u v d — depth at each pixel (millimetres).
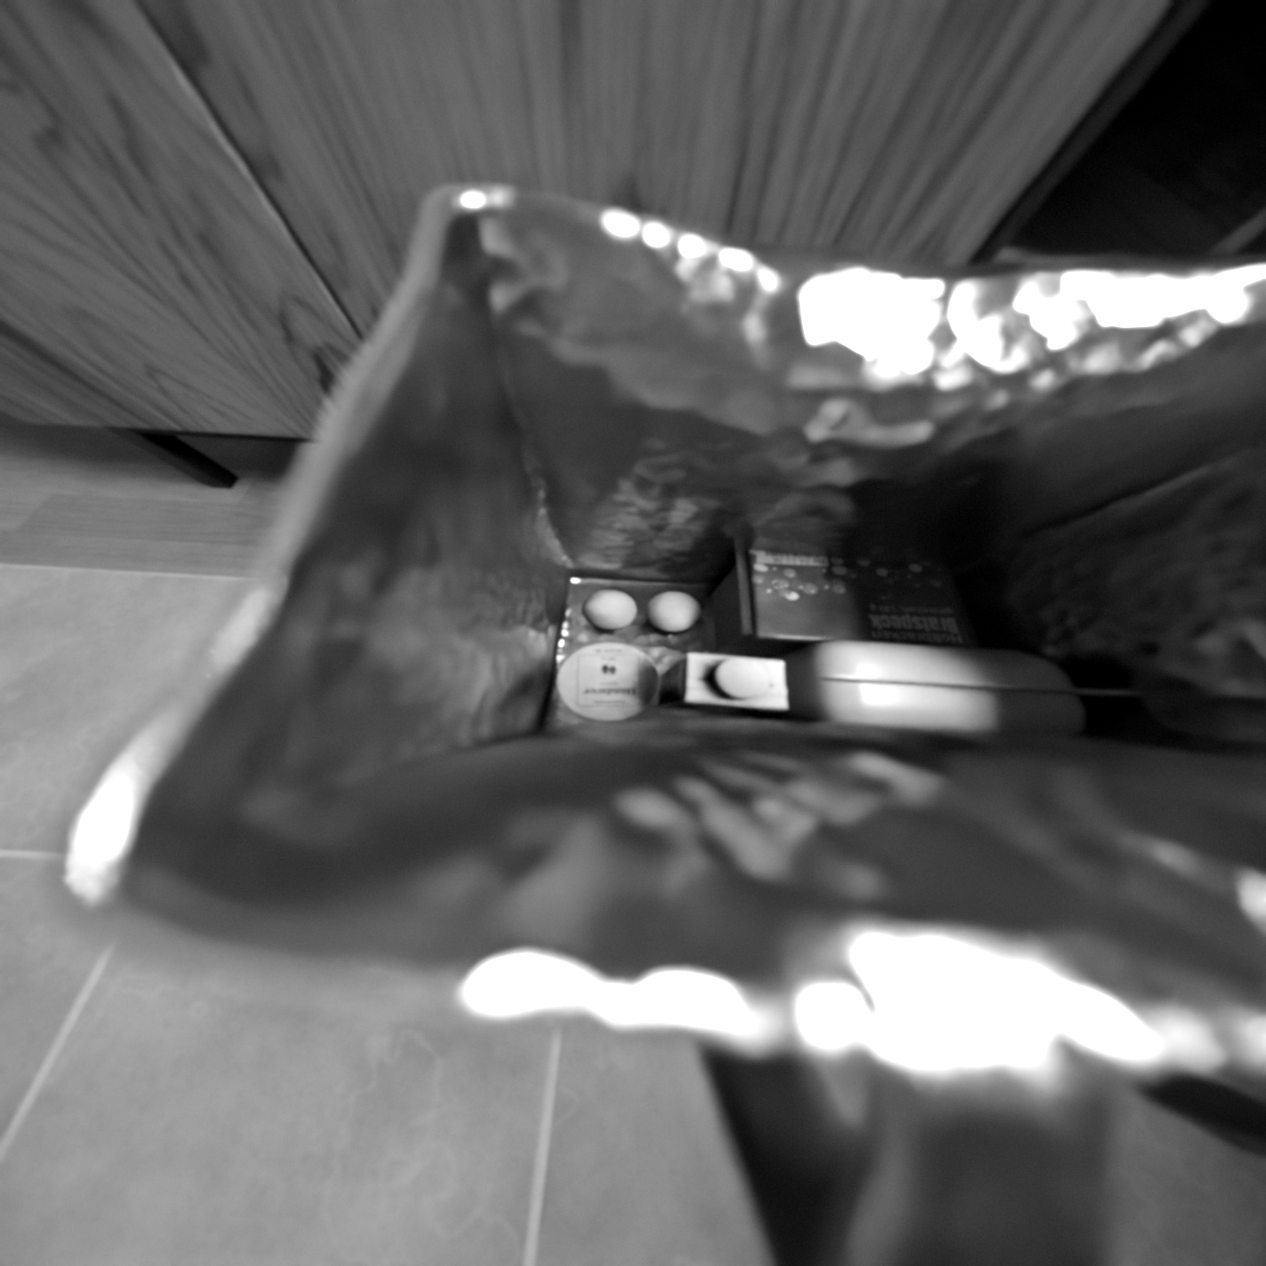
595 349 132
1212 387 134
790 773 88
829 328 125
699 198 146
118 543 371
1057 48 110
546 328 128
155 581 354
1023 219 148
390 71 121
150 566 361
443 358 89
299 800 62
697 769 87
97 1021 224
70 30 116
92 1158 201
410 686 99
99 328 212
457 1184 201
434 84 123
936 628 263
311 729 64
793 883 60
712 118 127
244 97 128
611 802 70
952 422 146
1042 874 67
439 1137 208
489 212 101
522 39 114
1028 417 144
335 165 143
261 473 417
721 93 121
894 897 60
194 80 128
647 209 150
